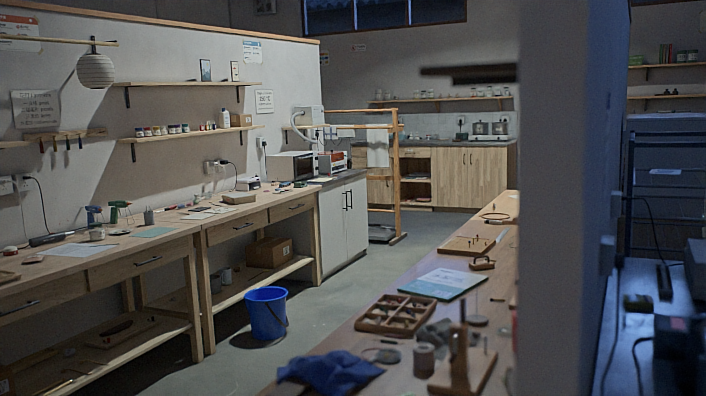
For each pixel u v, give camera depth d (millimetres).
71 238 3012
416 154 7147
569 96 890
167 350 3507
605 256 1483
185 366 3285
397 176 5740
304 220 4607
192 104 4030
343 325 1827
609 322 1666
